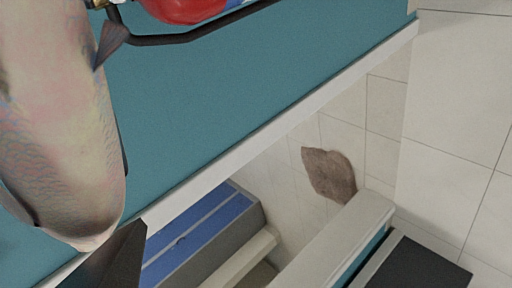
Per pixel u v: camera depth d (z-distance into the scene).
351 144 1.809
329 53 0.870
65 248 0.549
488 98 1.120
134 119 0.550
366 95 1.526
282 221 3.298
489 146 1.215
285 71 0.774
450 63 1.149
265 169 2.881
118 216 0.119
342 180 2.001
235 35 0.632
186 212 3.462
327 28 0.824
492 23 0.987
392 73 1.352
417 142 1.457
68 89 0.066
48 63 0.060
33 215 0.093
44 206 0.087
